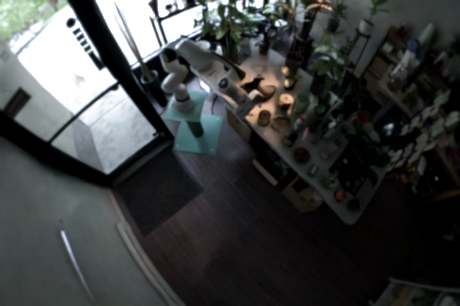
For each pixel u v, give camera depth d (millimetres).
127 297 758
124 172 1806
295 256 1429
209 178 1796
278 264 1401
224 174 1815
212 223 1595
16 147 583
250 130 1595
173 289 1270
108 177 1654
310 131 1187
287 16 3109
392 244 1358
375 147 1020
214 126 2052
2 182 366
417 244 1285
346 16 1944
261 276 1352
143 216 1593
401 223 1457
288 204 1666
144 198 1680
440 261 1050
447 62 987
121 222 1365
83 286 525
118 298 683
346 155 1104
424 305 486
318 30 2511
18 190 477
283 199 1690
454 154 960
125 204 1644
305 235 1518
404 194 1613
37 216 540
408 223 1438
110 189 1698
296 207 1618
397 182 1694
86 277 601
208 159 1889
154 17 1356
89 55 789
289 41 2860
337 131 1193
